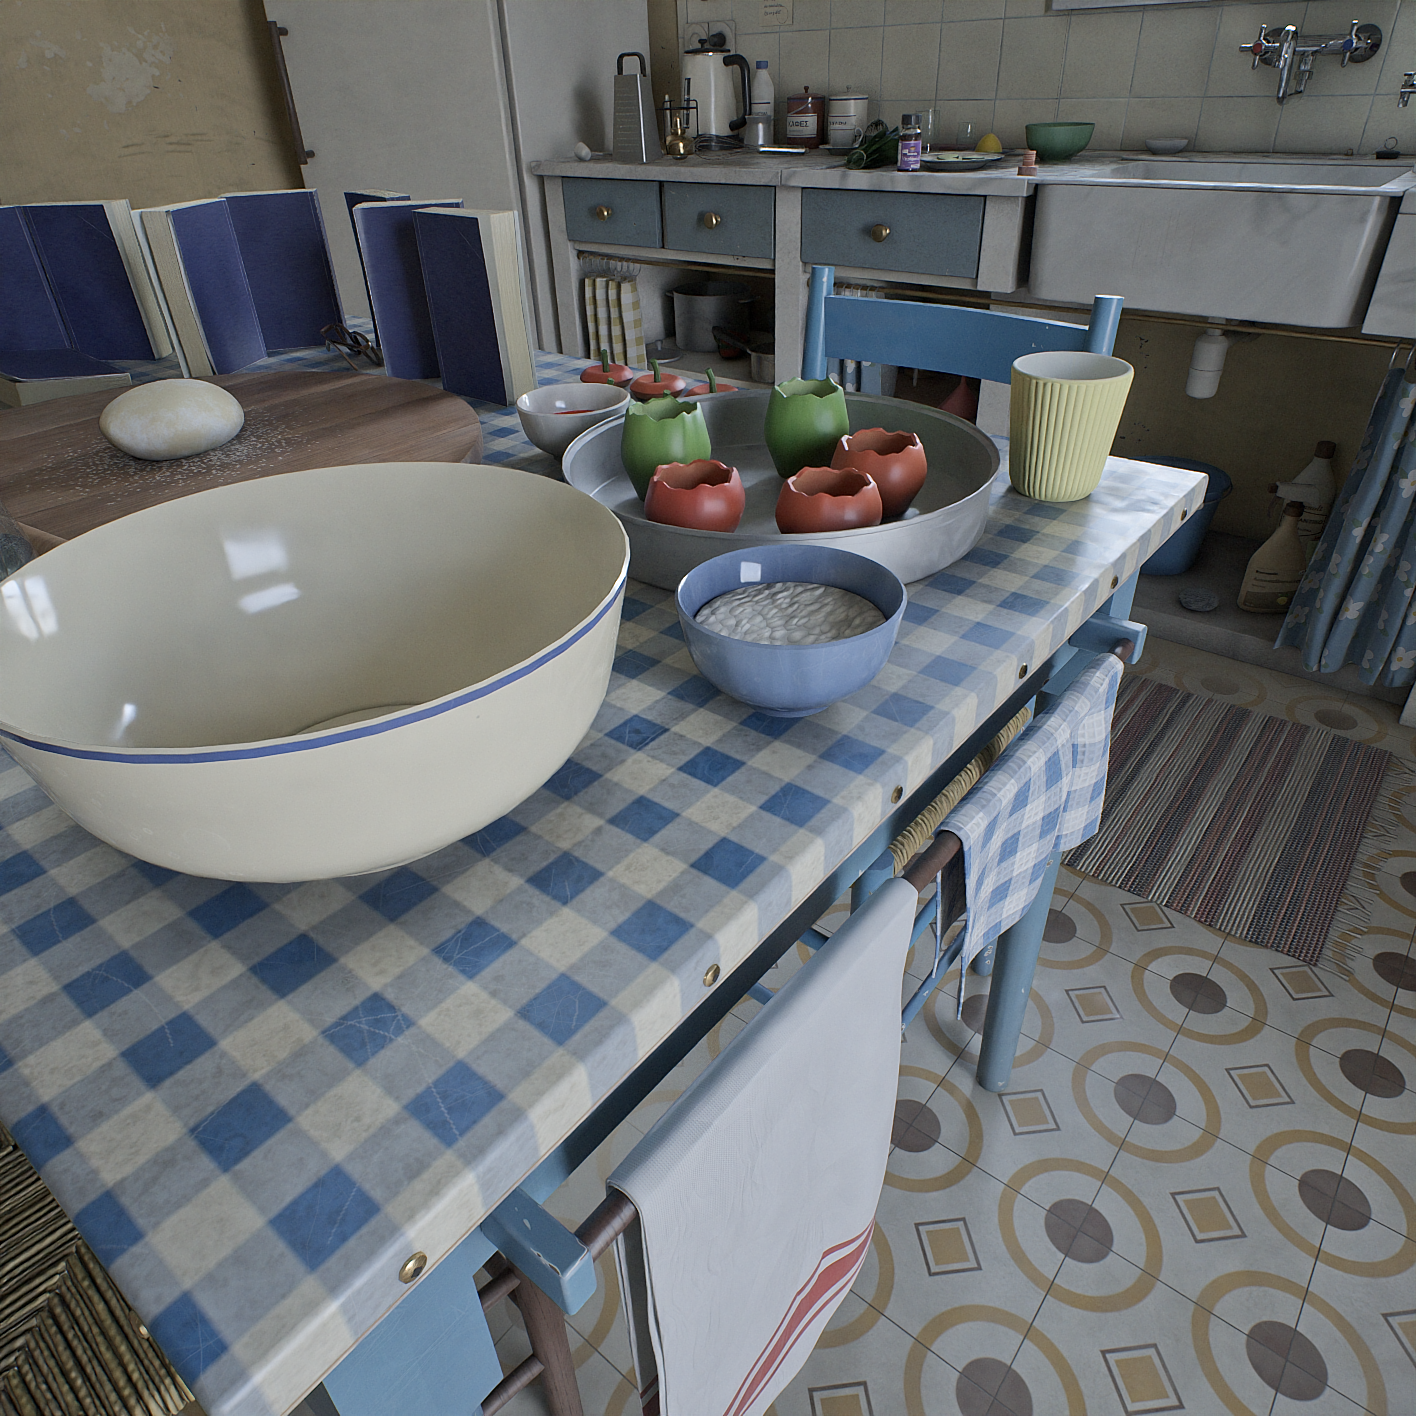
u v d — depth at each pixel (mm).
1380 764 1695
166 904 420
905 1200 1084
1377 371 2055
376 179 2547
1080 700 701
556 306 2739
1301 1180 1087
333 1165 316
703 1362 510
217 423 838
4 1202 641
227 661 519
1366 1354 942
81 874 438
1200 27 1983
